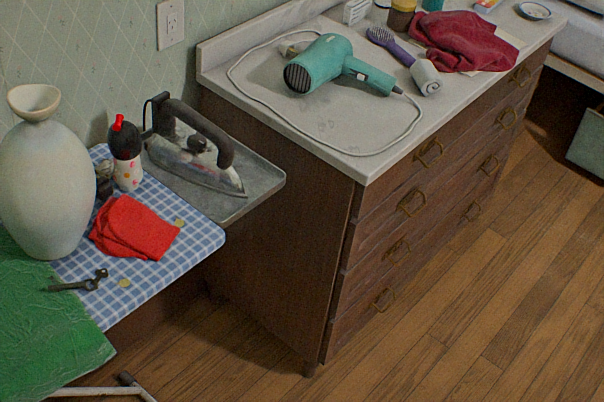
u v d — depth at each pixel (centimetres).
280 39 172.6
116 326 193.3
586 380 211.9
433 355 214.0
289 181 158.8
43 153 100.2
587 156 277.2
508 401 204.2
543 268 245.5
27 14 117.3
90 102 141.2
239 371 203.2
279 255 176.9
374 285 188.7
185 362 203.4
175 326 212.3
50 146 100.8
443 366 211.4
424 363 211.6
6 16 114.1
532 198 272.6
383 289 198.7
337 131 147.9
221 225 126.9
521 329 224.6
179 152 134.2
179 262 117.6
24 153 99.6
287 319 190.3
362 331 218.2
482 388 206.8
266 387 200.2
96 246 117.9
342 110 153.6
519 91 203.7
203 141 134.4
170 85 158.5
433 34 172.7
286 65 150.8
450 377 208.7
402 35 180.5
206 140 135.1
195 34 155.9
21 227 104.4
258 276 189.1
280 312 190.9
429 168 172.4
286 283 181.4
